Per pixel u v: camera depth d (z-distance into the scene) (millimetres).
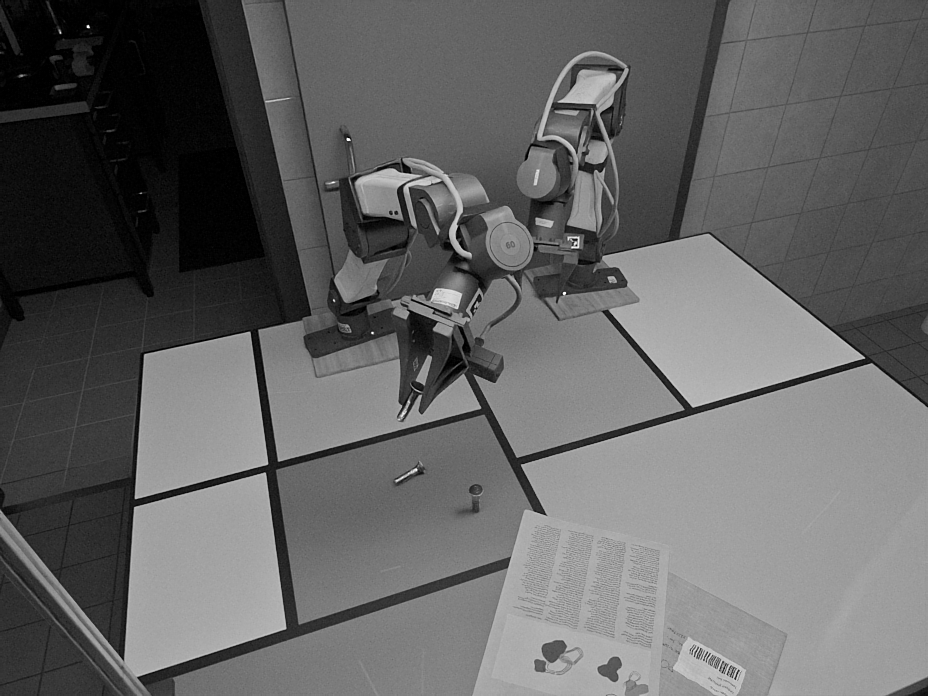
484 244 675
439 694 785
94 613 1809
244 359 1276
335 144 1356
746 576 895
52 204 2649
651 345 1280
